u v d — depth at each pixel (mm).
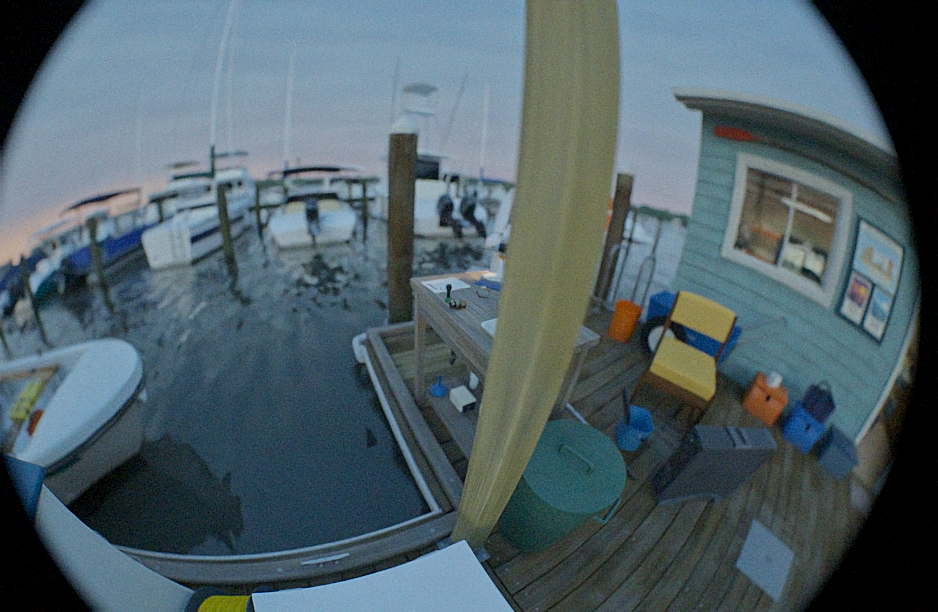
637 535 802
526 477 689
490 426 448
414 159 2040
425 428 1407
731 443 723
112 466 631
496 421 429
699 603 335
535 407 392
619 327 2461
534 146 271
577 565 737
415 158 2048
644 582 568
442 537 869
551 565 757
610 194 279
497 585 697
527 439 436
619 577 633
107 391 633
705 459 764
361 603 338
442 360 2114
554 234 274
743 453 675
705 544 608
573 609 549
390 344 2264
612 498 589
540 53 220
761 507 604
